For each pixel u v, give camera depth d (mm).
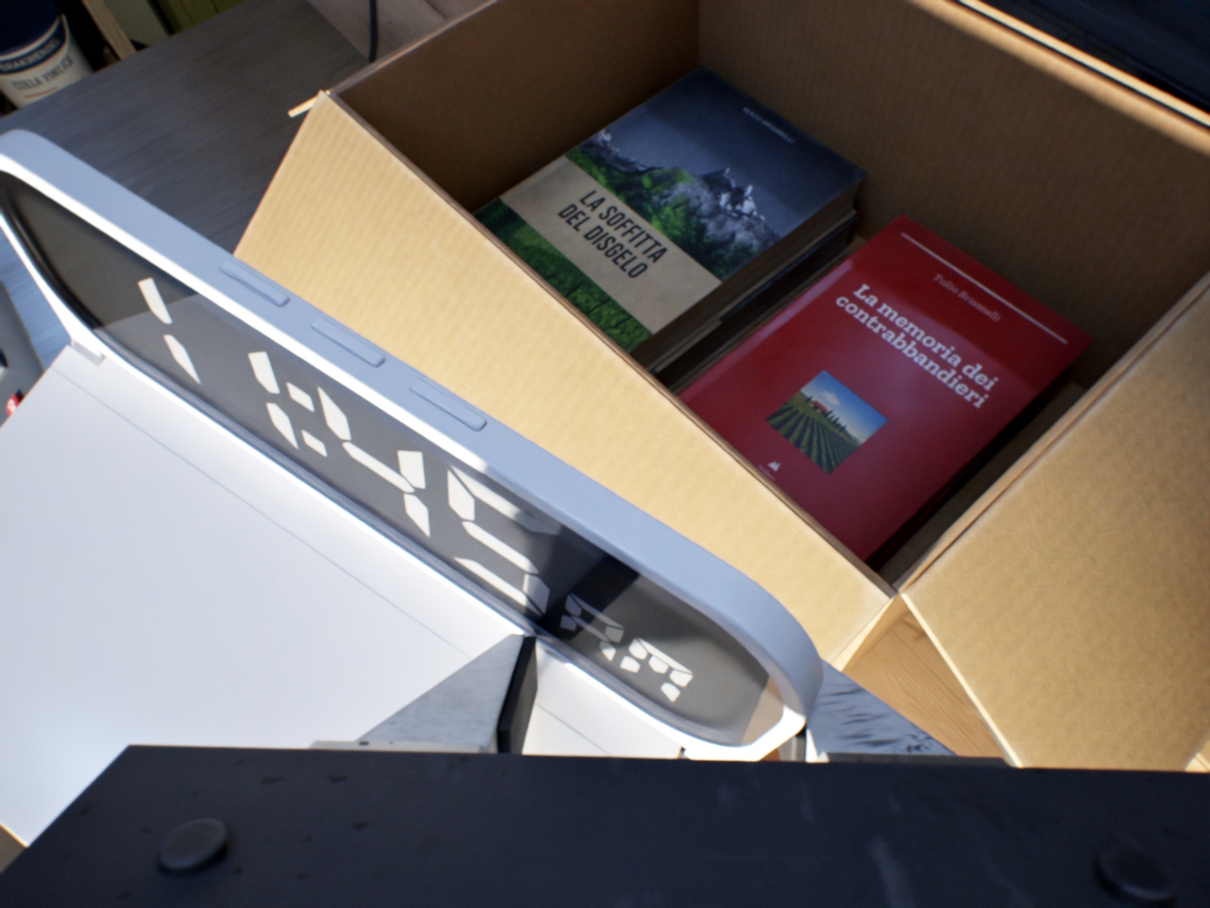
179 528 162
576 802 84
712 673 120
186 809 83
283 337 115
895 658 460
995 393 454
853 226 603
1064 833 79
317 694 152
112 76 656
